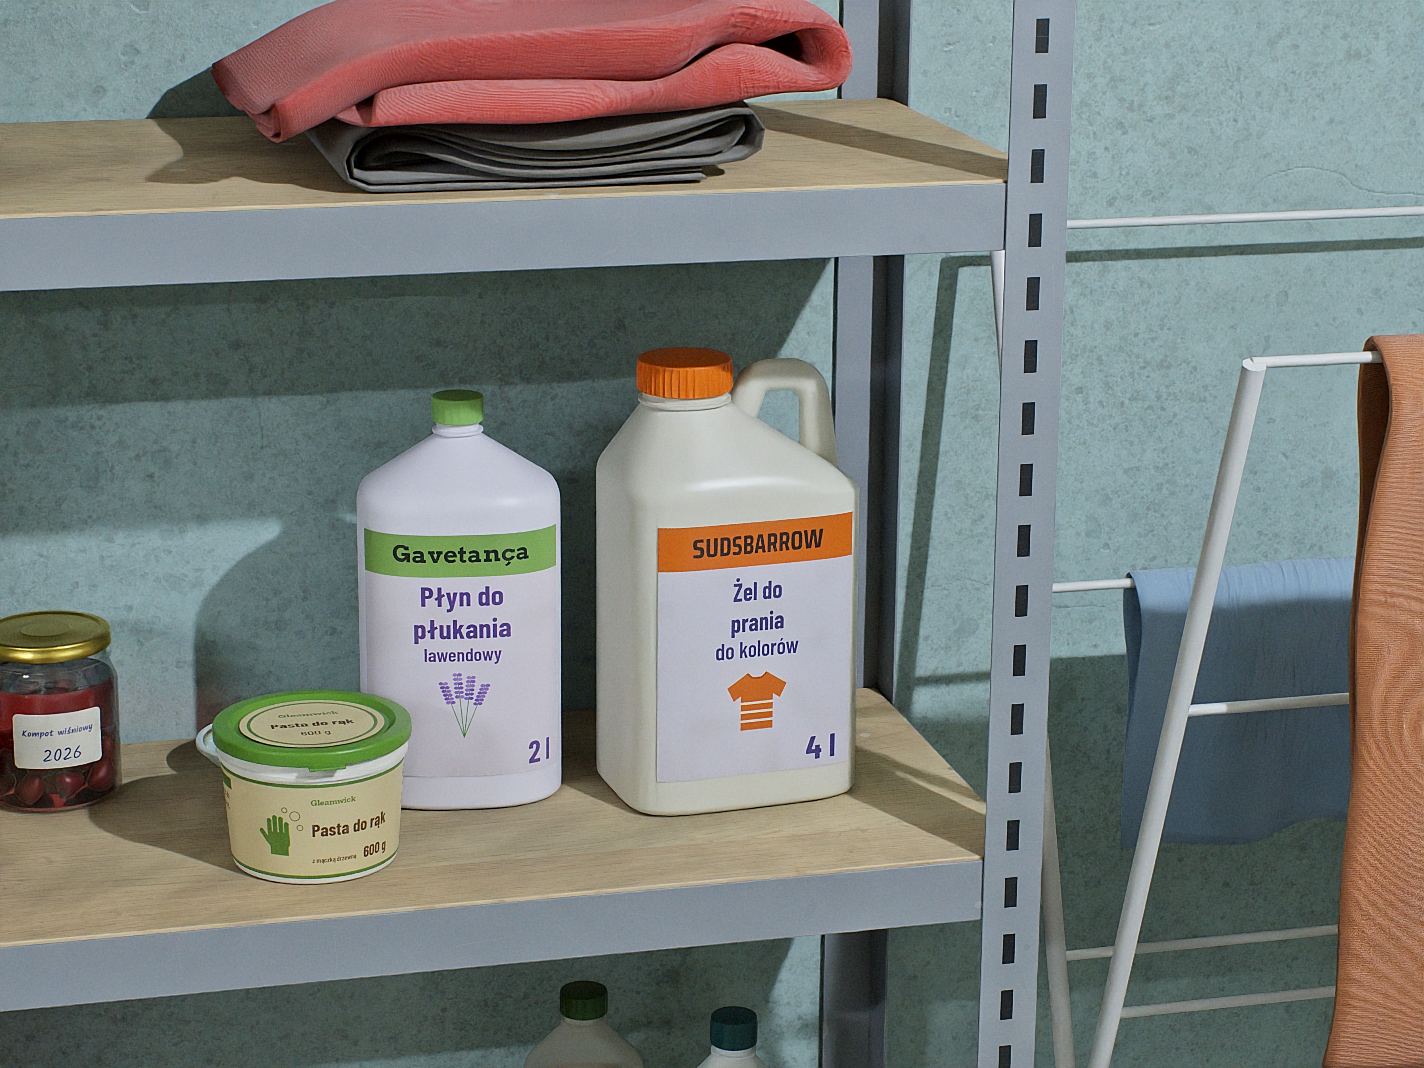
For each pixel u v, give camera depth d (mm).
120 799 2100
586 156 1873
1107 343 2319
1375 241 2351
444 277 2183
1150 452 2350
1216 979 2483
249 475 2185
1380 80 2318
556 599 2077
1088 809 2416
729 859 2010
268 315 2160
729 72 1862
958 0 2223
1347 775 2285
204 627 2206
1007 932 2034
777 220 1873
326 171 1907
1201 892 2459
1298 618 2237
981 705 2370
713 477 2026
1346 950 1910
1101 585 2210
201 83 2108
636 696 2059
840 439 2281
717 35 1862
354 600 2228
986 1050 2052
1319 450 2385
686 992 2372
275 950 1915
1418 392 1822
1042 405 1944
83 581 2176
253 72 1997
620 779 2095
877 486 2297
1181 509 2369
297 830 1948
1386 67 2317
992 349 2298
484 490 2035
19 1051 2253
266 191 1841
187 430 2166
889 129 2083
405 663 2056
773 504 2039
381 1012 2315
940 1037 2436
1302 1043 2518
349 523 2212
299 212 1802
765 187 1870
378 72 1804
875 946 2383
